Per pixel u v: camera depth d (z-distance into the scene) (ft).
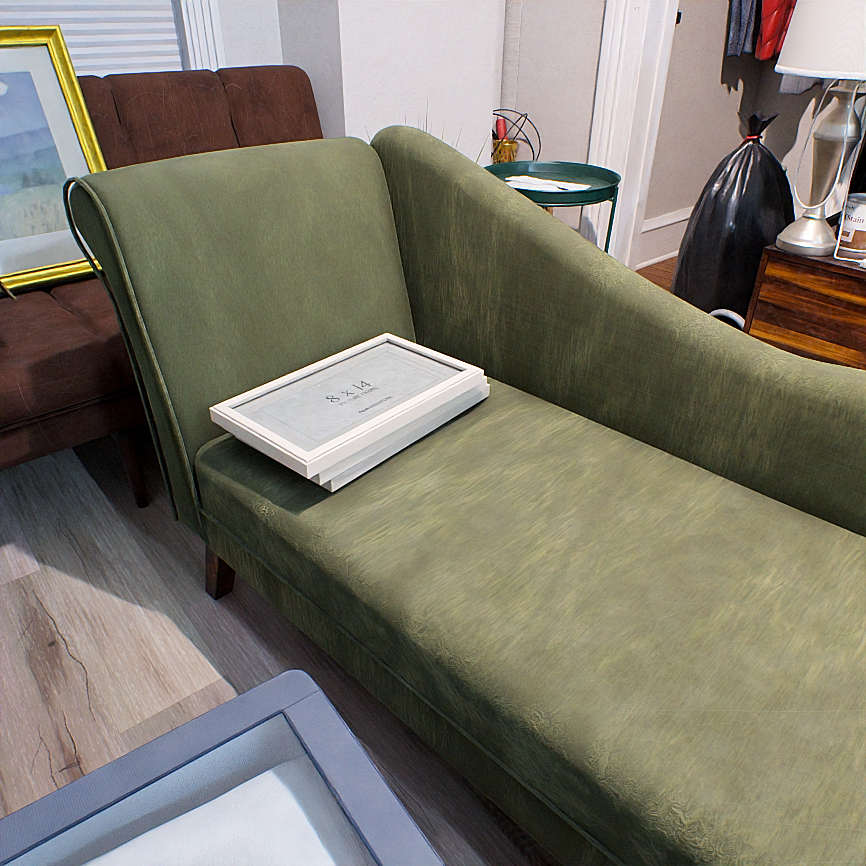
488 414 3.984
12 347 4.414
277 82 6.394
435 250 4.296
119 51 6.184
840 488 3.078
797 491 3.221
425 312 4.568
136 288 3.406
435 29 6.943
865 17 4.498
